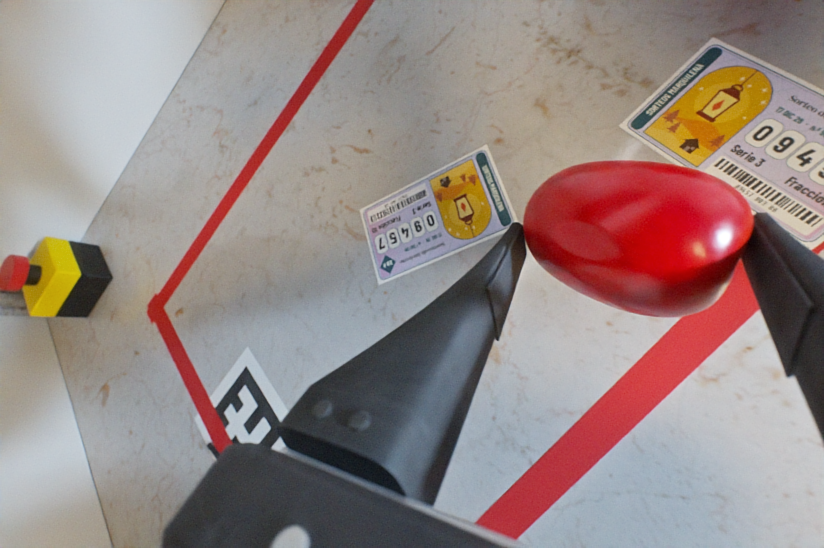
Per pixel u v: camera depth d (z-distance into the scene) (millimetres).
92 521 363
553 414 207
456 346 92
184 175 414
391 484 70
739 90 194
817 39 183
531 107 244
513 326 225
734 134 191
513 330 225
